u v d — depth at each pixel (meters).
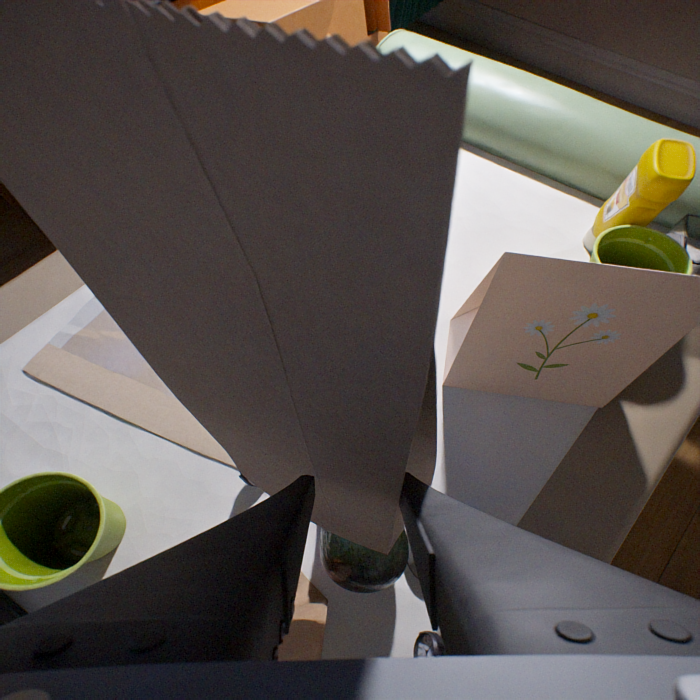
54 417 0.486
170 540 0.436
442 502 0.133
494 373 0.475
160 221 0.081
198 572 0.090
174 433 0.479
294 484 0.160
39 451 0.470
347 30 0.697
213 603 0.077
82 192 0.087
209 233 0.076
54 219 0.108
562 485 0.465
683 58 1.578
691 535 1.079
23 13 0.051
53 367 0.508
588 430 0.490
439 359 0.523
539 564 0.089
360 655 0.398
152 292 0.113
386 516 0.183
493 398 0.504
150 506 0.449
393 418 0.102
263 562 0.095
